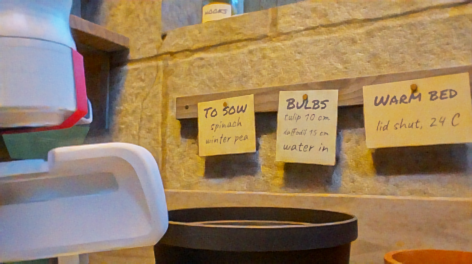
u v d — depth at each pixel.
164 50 0.732
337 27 0.578
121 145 0.281
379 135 0.517
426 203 0.478
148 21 0.757
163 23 0.747
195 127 0.683
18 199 0.282
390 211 0.497
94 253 0.735
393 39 0.539
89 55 0.812
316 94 0.563
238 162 0.637
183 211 0.517
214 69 0.675
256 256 0.345
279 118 0.587
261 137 0.621
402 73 0.512
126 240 0.284
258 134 0.624
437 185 0.498
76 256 0.288
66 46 0.298
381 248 0.498
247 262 0.344
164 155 0.710
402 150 0.521
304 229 0.348
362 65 0.556
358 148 0.548
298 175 0.586
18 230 0.278
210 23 0.687
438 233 0.469
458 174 0.488
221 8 0.721
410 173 0.514
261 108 0.605
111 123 0.780
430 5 0.520
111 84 0.790
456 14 0.504
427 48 0.517
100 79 0.792
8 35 0.264
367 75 0.535
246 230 0.340
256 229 0.340
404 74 0.511
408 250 0.444
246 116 0.615
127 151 0.280
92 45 0.749
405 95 0.506
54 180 0.285
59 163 0.275
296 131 0.573
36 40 0.273
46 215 0.281
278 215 0.550
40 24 0.279
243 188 0.628
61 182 0.285
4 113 0.270
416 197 0.486
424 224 0.477
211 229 0.346
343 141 0.559
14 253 0.277
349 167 0.552
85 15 0.846
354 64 0.561
